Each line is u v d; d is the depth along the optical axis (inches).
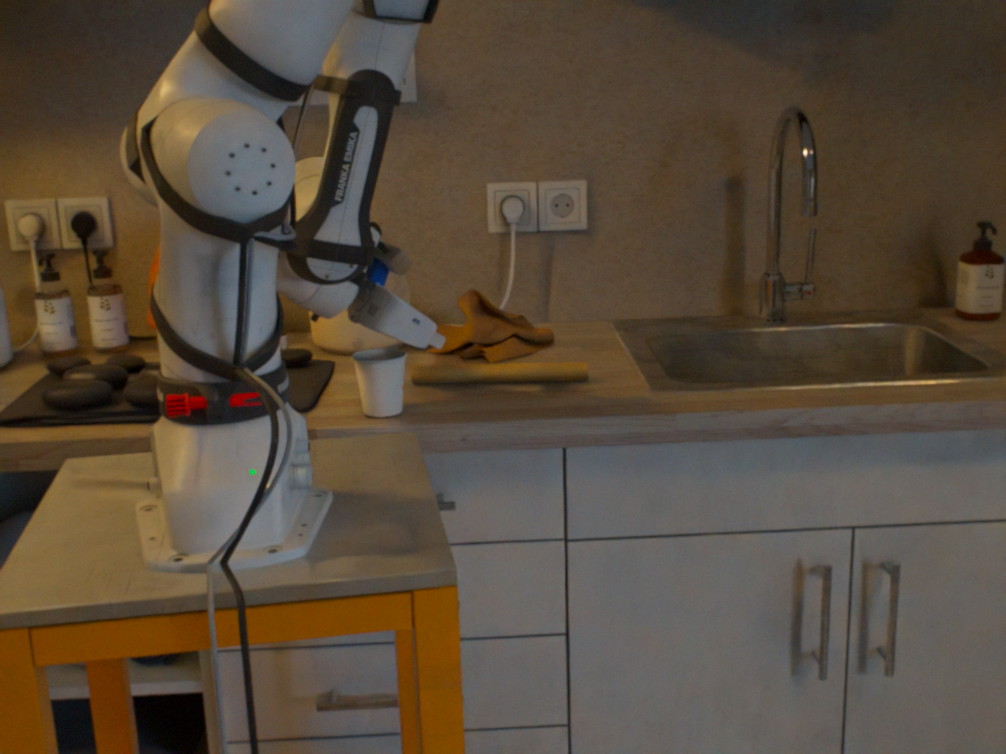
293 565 40.35
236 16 40.68
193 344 42.01
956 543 64.79
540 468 62.59
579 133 78.89
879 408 60.91
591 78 78.00
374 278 61.03
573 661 65.59
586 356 72.28
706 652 65.82
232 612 38.92
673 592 64.79
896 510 64.13
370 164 52.06
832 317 80.02
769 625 65.56
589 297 81.79
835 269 82.06
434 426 60.09
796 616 65.49
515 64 77.56
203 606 38.62
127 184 78.42
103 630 38.37
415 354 74.05
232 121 38.17
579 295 81.72
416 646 40.20
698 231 80.94
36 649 38.18
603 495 63.14
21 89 76.58
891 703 67.17
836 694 66.86
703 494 63.38
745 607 65.21
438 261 80.67
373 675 65.27
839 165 80.21
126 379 66.13
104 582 39.49
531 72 77.73
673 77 78.22
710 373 77.92
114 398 64.32
